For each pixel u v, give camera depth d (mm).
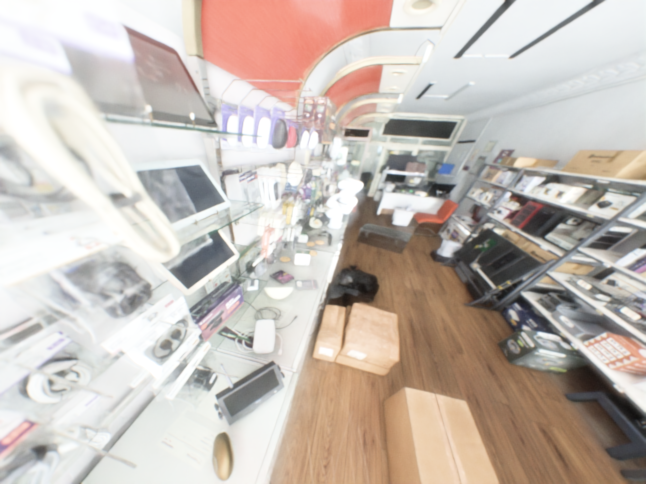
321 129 1163
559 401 1450
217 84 573
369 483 1033
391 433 1148
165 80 351
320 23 733
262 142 598
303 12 649
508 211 2545
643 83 1882
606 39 1671
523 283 1964
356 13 739
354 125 3496
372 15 761
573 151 2347
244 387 577
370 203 6310
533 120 3086
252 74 675
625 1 1275
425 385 1486
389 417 1221
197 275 556
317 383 1448
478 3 1385
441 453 898
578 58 2004
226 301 667
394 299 2321
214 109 555
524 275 1885
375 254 3280
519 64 2224
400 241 3241
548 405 1421
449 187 4644
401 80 1442
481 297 2199
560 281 1704
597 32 1592
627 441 1265
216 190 554
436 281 2706
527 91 3073
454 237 3590
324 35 809
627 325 1271
